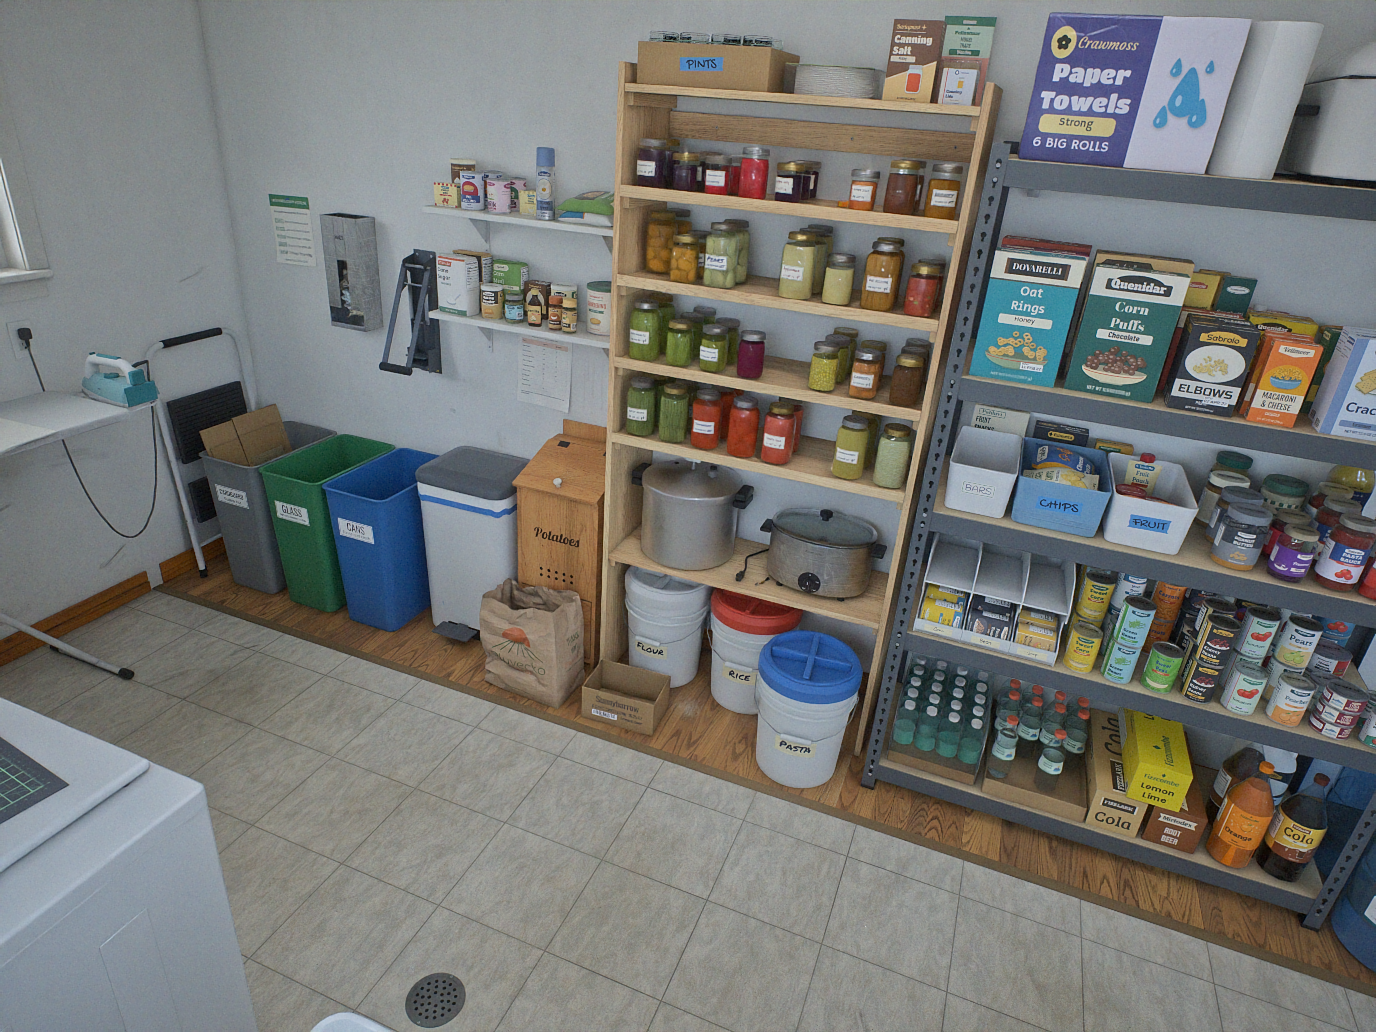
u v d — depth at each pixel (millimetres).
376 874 2230
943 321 2163
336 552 3232
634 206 2412
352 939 2057
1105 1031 1973
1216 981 2111
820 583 2638
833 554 2590
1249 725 2129
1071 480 2148
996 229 2333
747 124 2466
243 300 3478
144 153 2970
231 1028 1423
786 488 2884
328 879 2206
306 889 2175
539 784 2560
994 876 2361
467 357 3170
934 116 2303
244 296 3468
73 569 3060
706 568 2782
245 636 3133
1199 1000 2061
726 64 2152
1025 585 2258
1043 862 2418
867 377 2318
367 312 3163
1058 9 2114
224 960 1372
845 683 2458
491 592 2892
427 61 2789
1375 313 2106
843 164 2434
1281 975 2138
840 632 3016
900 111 2251
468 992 1955
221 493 3247
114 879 1142
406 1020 1887
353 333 3329
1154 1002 2048
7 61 2529
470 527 2997
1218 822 2316
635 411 2622
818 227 2428
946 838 2475
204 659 2995
